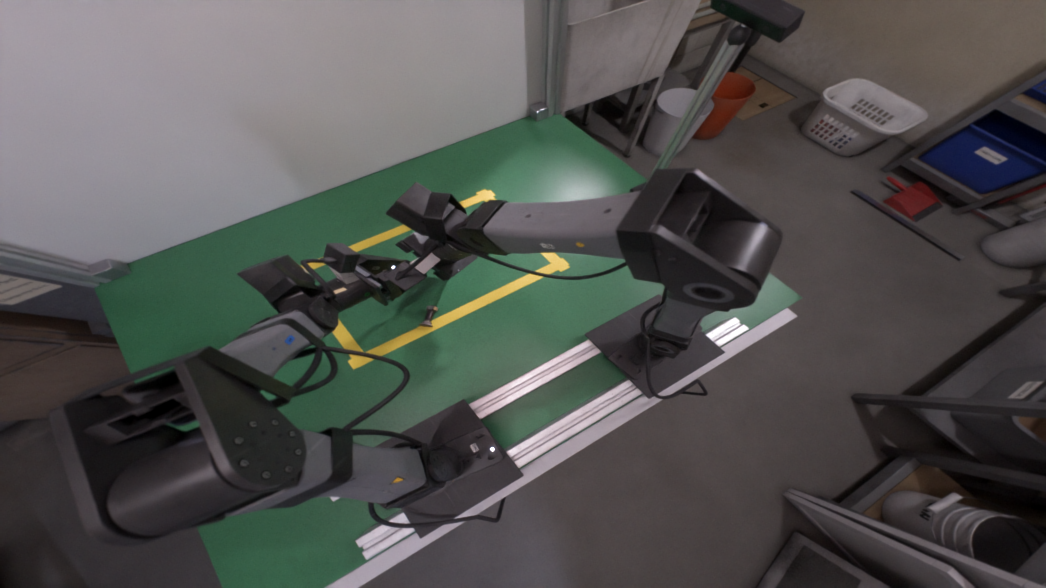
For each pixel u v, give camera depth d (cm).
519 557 111.9
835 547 114.1
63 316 83.6
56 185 52.5
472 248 41.6
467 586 108.7
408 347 64.2
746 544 114.1
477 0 58.5
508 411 59.8
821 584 95.3
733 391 134.5
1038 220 146.5
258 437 21.2
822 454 125.7
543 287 69.7
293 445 23.3
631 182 81.2
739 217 24.1
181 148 56.5
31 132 45.8
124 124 50.0
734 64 190.2
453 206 39.9
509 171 82.1
